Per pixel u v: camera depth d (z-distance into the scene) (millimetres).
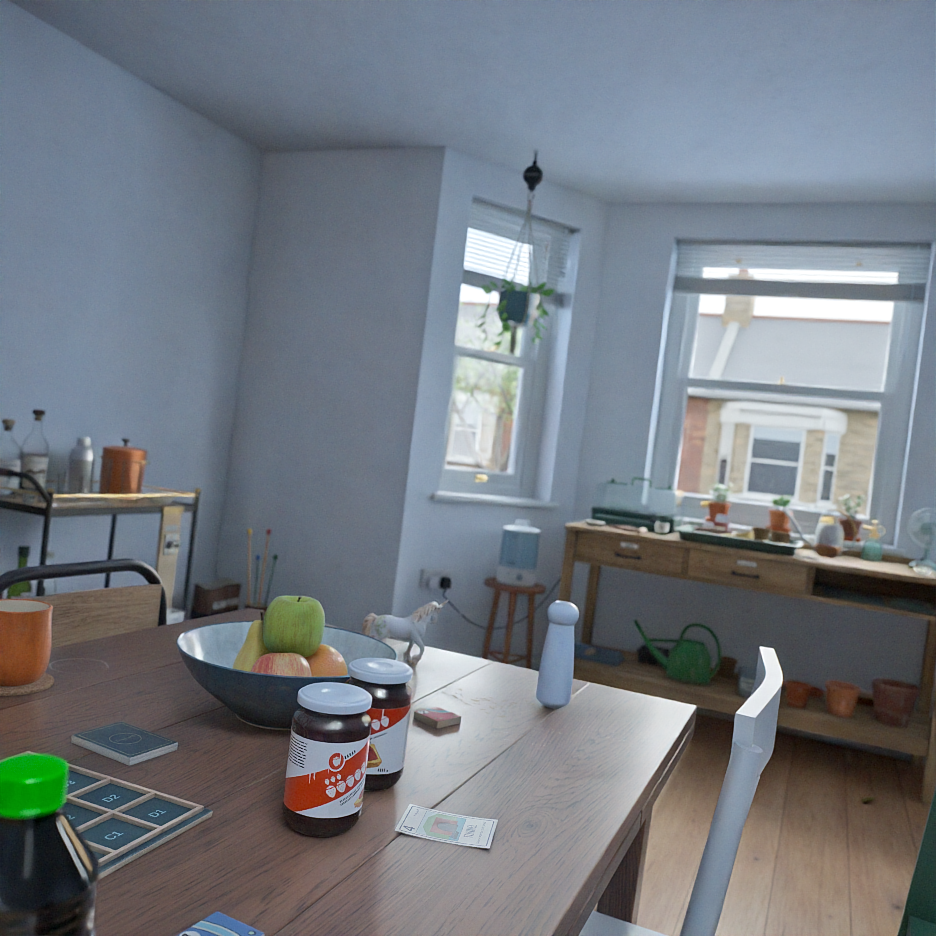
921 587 3609
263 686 951
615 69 2796
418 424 3739
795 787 3173
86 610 1425
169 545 3071
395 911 660
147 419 3592
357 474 3829
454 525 3885
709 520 4011
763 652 1122
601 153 3571
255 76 3194
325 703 758
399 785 901
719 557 3454
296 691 958
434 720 1096
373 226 3832
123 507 2898
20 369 3015
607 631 4184
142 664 1221
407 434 3738
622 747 1106
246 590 4044
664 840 2587
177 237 3629
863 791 3215
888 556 3681
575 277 4157
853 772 3419
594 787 959
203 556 4015
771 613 3896
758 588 3401
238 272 4010
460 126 3454
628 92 2957
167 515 3072
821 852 2633
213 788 841
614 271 4219
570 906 701
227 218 3899
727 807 805
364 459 3818
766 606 3905
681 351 4210
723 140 3281
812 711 3394
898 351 3843
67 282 3152
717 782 3130
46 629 1069
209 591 3794
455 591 3917
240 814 792
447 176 3719
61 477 3227
